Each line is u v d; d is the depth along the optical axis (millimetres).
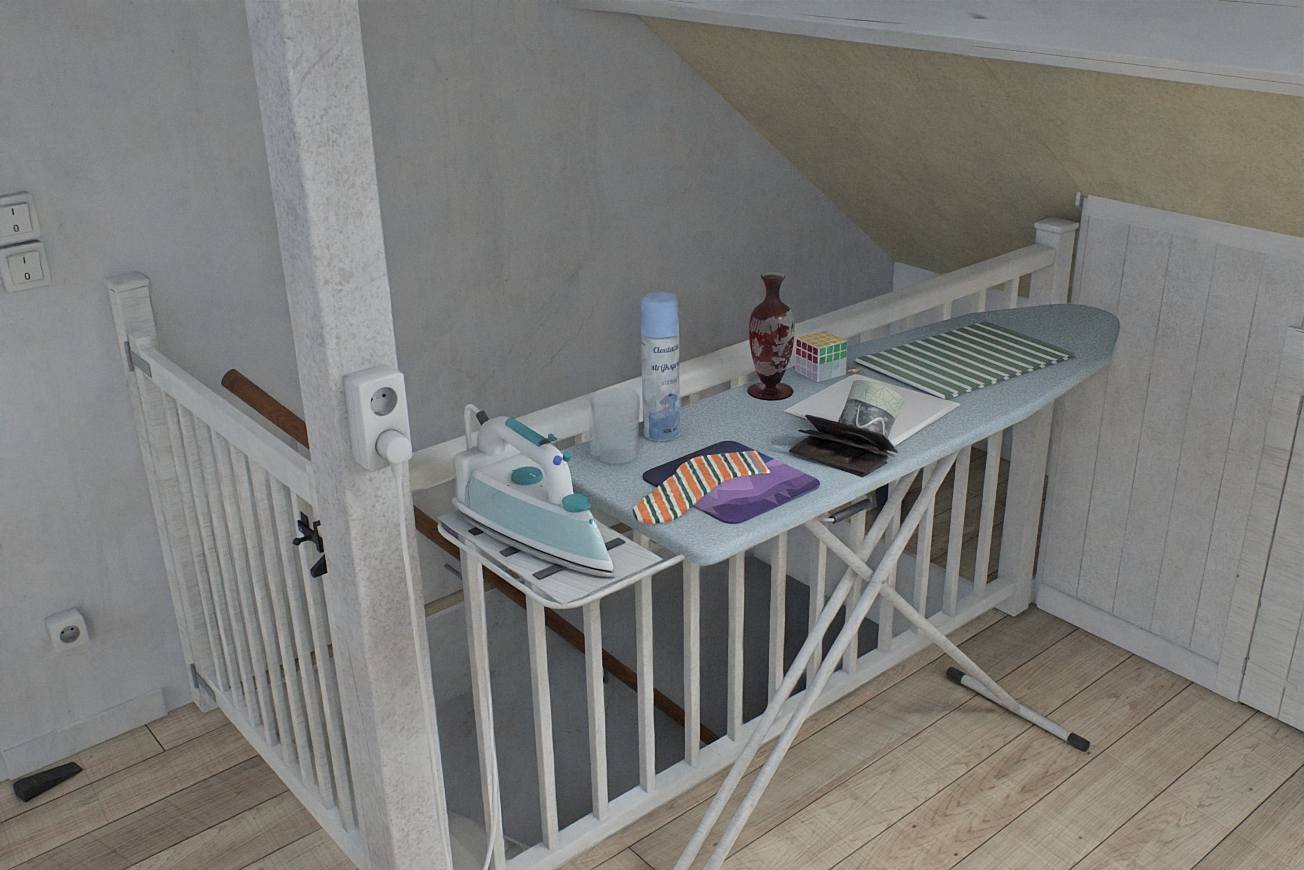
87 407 2470
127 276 2417
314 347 1618
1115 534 2878
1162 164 2364
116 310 2416
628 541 1662
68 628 2558
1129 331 2704
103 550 2583
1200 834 2385
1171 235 2569
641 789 2392
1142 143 2323
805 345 2114
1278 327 2451
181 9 2352
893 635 4558
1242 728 2665
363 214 1568
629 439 1923
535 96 2915
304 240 1548
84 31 2257
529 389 3175
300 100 1470
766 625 4044
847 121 2992
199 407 2195
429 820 1965
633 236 3239
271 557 2148
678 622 3756
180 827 2461
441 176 2821
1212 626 2750
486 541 1670
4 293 2307
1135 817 2430
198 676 2717
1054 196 2783
